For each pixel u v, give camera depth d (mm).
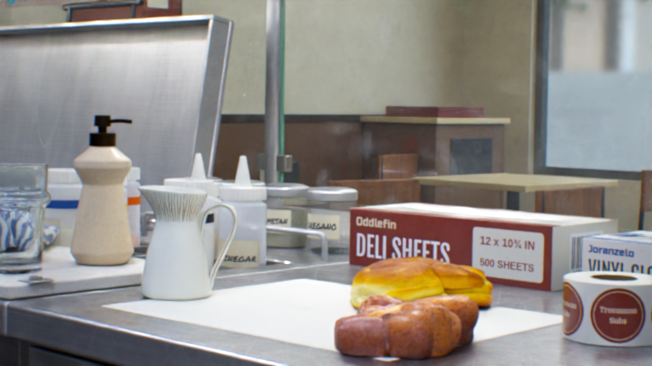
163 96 2213
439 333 1059
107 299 1344
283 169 2170
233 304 1322
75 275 1407
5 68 2583
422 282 1268
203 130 2090
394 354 1055
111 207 1486
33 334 1283
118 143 2284
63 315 1248
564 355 1079
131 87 2281
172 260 1339
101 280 1409
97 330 1205
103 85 2341
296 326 1198
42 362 1295
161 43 2239
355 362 1038
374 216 1621
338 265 1649
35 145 2467
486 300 1307
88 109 2363
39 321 1274
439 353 1062
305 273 1568
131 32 2305
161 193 1336
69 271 1439
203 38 2161
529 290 1452
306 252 1785
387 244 1608
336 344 1082
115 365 1223
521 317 1267
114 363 1189
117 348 1184
